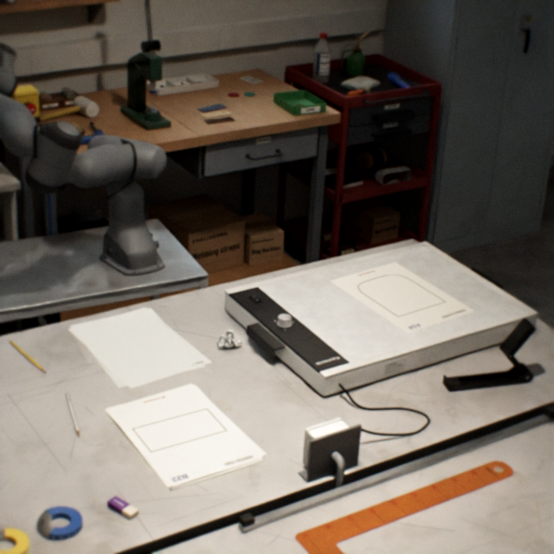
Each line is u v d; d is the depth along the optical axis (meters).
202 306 2.889
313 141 4.411
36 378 2.561
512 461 2.372
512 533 2.168
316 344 2.630
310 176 4.924
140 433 2.372
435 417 2.502
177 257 3.725
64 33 4.399
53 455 2.315
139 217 3.634
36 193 4.619
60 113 4.175
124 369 2.607
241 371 2.630
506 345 2.608
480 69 4.970
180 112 4.318
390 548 2.115
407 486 2.282
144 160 3.495
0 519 2.132
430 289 2.891
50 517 2.129
